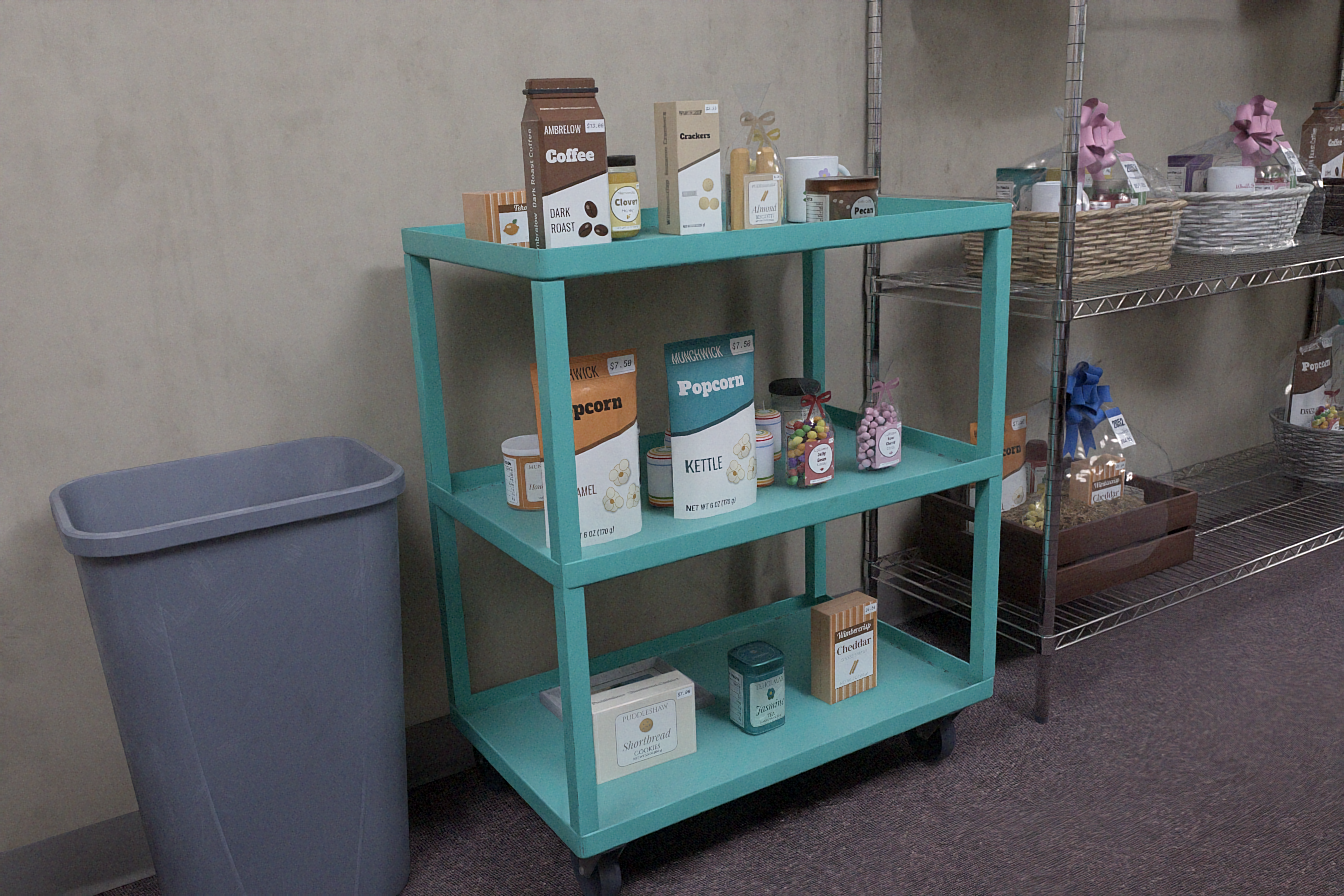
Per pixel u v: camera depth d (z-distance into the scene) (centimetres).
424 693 184.3
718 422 154.7
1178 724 194.8
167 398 154.6
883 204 182.1
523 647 192.3
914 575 238.4
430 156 166.7
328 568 139.9
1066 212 173.8
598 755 159.2
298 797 145.8
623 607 201.4
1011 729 195.4
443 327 173.2
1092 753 187.2
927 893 155.2
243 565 134.2
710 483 155.6
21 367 144.7
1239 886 154.0
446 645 174.9
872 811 174.0
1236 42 258.4
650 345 193.2
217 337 156.4
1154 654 220.0
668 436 171.8
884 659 193.8
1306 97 276.7
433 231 161.9
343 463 162.3
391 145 163.4
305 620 140.1
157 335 152.3
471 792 183.3
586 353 187.1
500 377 179.9
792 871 160.8
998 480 170.7
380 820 153.2
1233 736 190.5
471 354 176.5
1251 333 285.0
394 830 155.4
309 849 148.5
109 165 145.2
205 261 153.6
